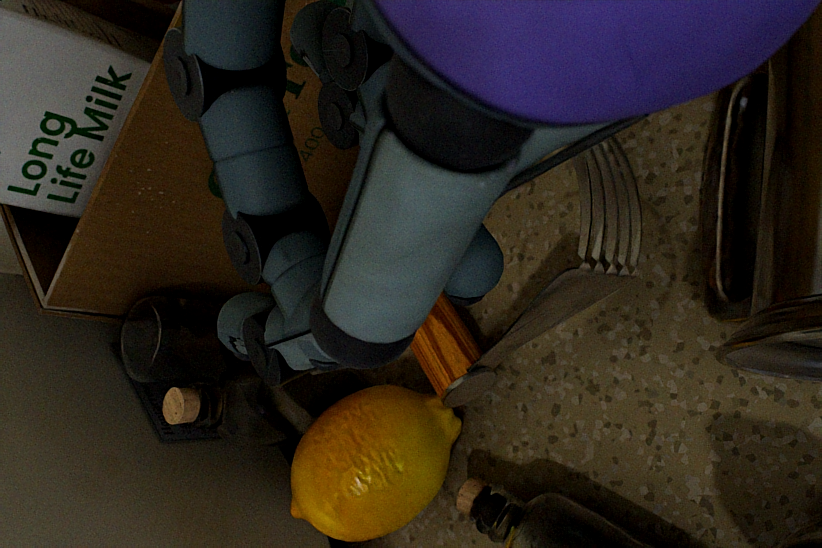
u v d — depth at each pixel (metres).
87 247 0.290
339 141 0.162
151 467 0.299
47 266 0.318
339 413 0.282
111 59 0.305
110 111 0.318
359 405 0.283
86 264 0.294
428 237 0.088
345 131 0.159
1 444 0.266
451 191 0.081
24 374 0.306
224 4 0.113
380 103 0.084
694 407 0.245
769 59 0.186
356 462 0.267
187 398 0.277
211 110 0.125
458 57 0.065
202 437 0.333
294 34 0.164
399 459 0.269
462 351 0.281
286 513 0.322
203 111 0.126
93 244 0.291
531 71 0.064
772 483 0.224
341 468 0.267
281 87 0.133
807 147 0.155
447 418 0.289
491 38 0.063
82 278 0.297
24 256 0.317
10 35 0.273
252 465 0.336
